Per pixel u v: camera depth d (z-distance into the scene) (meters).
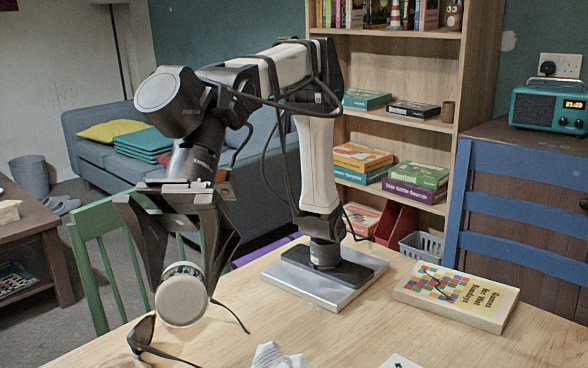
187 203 0.517
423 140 2.291
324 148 0.858
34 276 2.209
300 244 1.078
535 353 0.775
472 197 1.249
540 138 1.648
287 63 0.703
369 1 2.033
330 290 0.926
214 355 0.795
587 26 1.713
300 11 2.656
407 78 2.259
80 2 3.566
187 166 0.541
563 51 1.789
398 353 0.785
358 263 1.014
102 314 1.130
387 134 2.432
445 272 0.964
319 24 2.245
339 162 2.387
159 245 0.564
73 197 3.446
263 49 2.957
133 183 2.722
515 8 1.866
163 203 0.544
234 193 0.654
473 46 1.782
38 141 3.589
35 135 3.565
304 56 0.740
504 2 1.872
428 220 2.400
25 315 2.167
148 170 2.691
